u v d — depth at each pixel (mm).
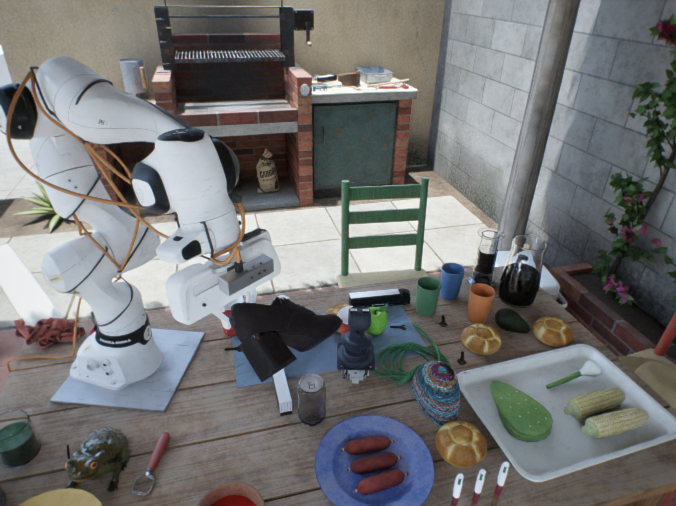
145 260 1107
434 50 4273
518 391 1148
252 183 4202
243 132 3480
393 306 1493
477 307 1393
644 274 2433
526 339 1369
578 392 1193
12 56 3495
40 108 837
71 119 818
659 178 2288
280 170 4339
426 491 941
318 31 3945
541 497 953
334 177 3965
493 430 1056
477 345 1292
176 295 706
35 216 3656
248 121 3452
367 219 2088
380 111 3781
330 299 1521
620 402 1142
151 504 926
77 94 809
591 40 2593
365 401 1160
